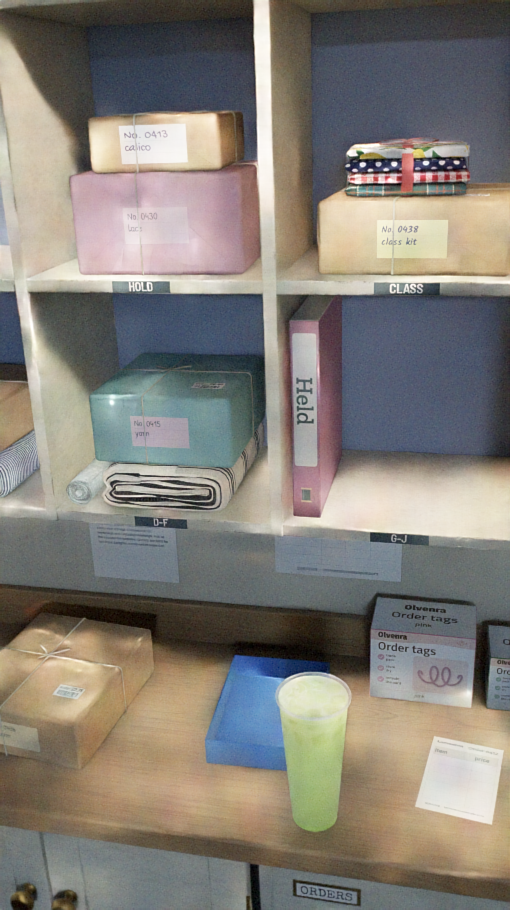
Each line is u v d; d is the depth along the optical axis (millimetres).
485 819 1095
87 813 1129
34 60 1027
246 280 977
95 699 1220
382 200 947
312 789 1054
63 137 1111
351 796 1140
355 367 1257
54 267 1103
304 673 1361
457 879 1023
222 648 1461
